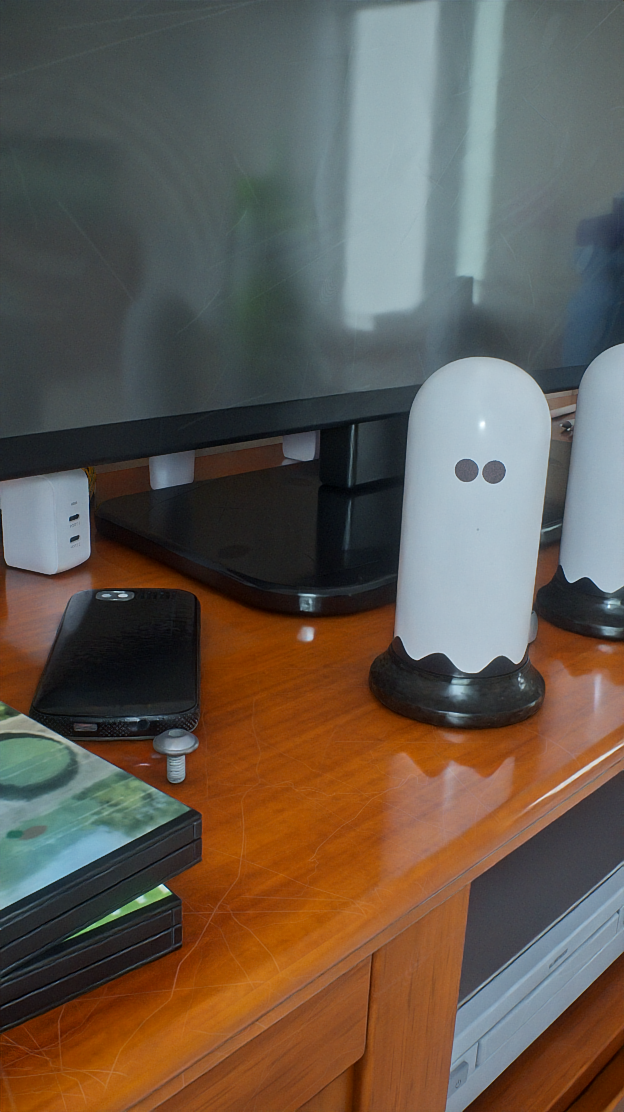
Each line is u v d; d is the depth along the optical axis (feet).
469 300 1.997
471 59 1.827
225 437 1.610
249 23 1.446
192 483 2.032
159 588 1.447
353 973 0.939
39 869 0.722
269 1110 0.892
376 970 0.973
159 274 1.439
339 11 1.566
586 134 2.167
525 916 1.755
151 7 1.323
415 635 1.178
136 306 1.423
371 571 1.544
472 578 1.126
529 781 1.049
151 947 0.761
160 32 1.343
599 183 2.253
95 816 0.791
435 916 1.031
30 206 1.268
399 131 1.733
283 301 1.629
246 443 2.846
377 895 0.860
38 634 1.374
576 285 2.283
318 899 0.849
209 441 1.589
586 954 1.772
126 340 1.425
